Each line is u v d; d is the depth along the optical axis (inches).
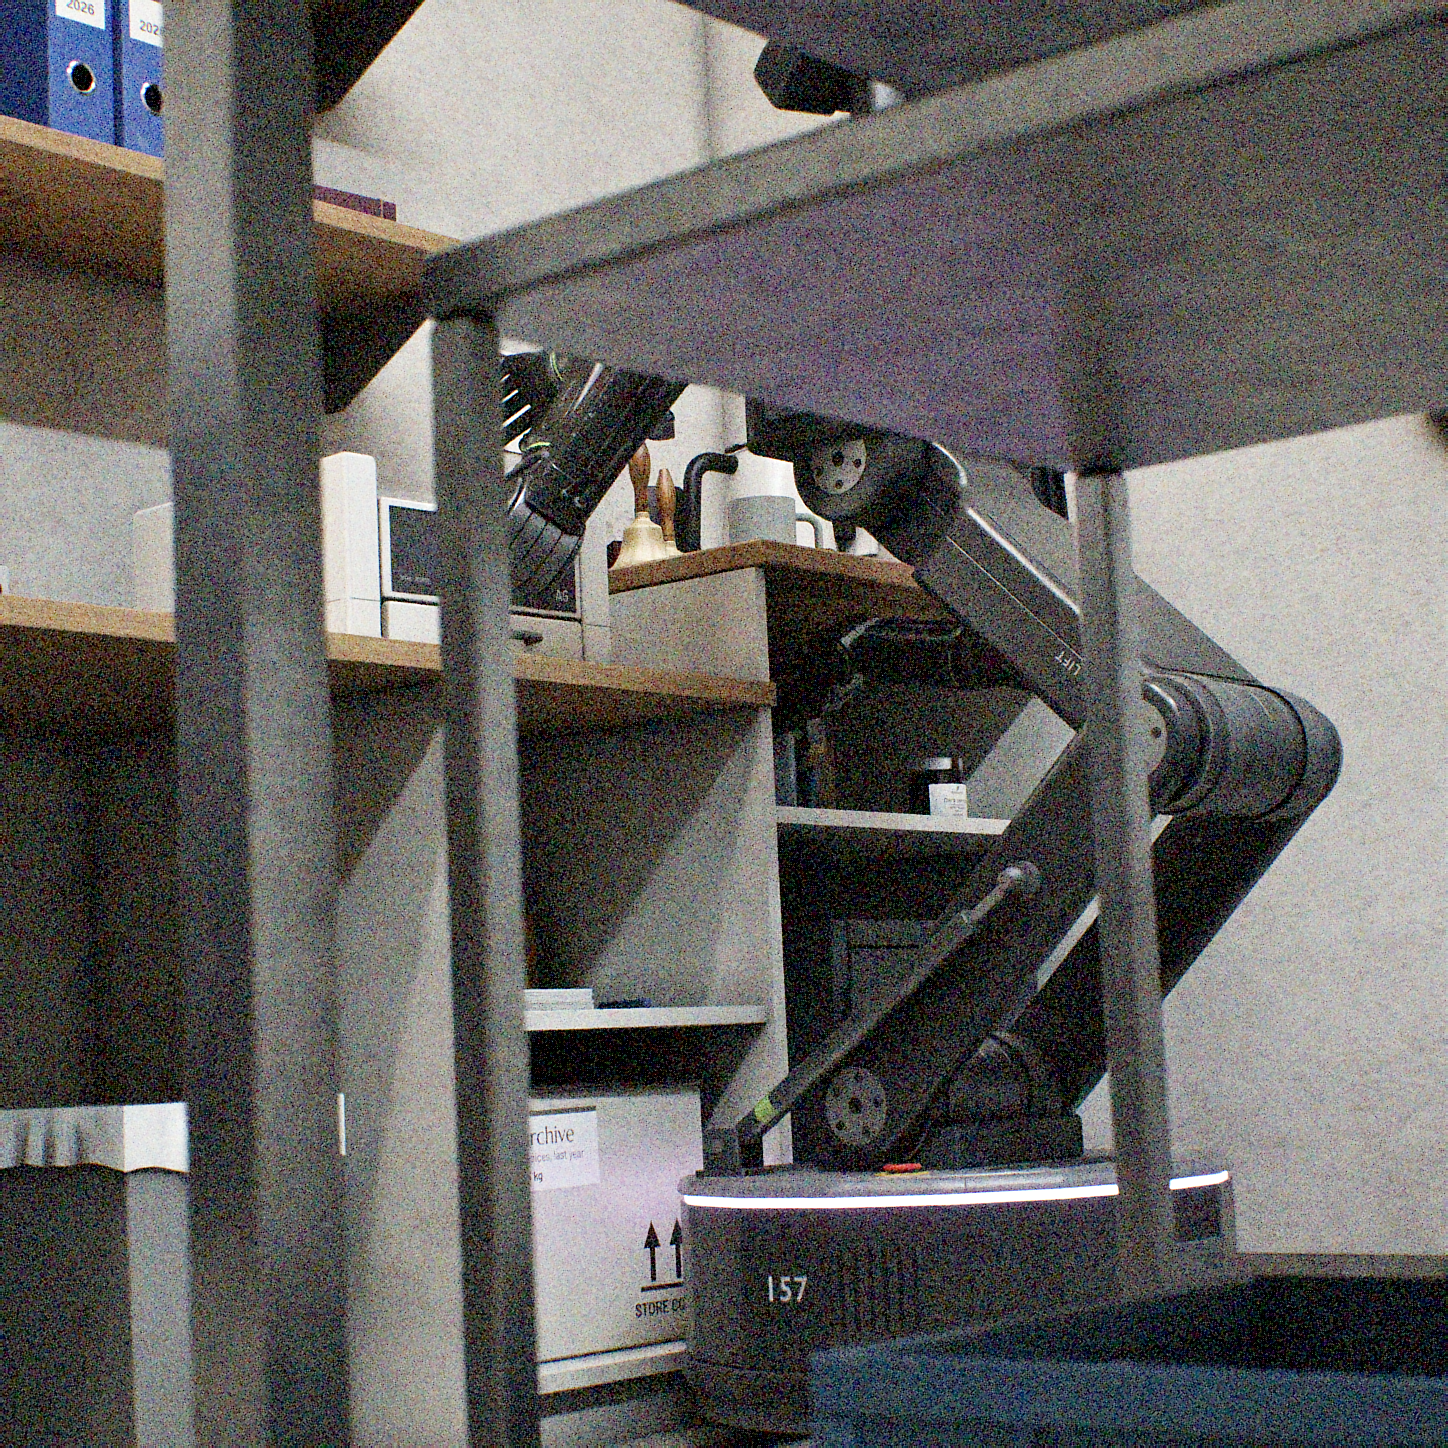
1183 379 43.90
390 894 102.16
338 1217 36.63
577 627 113.20
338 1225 36.61
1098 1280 91.93
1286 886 128.27
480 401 37.93
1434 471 124.65
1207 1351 43.69
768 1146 111.27
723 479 152.20
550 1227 104.19
